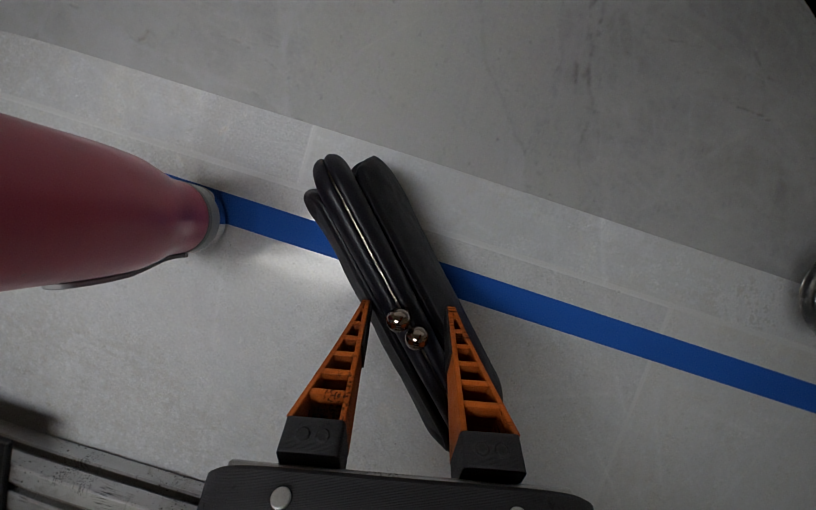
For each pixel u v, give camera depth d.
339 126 0.273
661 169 0.274
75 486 0.264
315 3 0.264
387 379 0.294
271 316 0.289
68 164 0.138
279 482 0.099
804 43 0.263
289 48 0.267
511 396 0.295
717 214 0.278
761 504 0.304
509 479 0.114
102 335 0.292
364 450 0.301
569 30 0.264
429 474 0.303
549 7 0.263
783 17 0.262
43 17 0.266
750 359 0.290
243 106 0.273
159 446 0.302
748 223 0.278
